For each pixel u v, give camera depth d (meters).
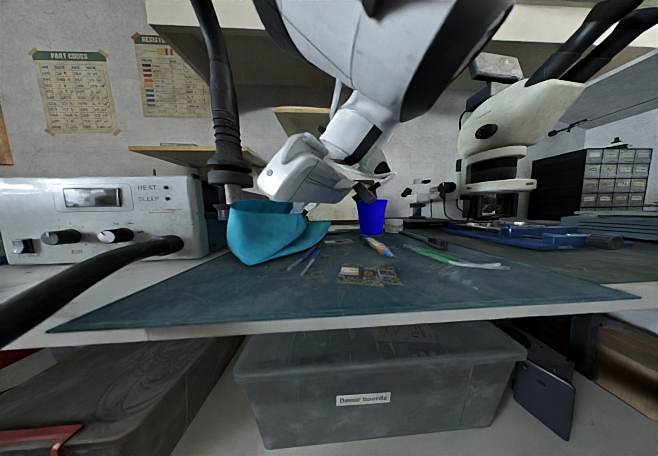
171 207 0.191
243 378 0.224
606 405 0.317
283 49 0.130
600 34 0.198
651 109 0.582
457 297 0.110
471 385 0.261
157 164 0.669
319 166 0.161
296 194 0.171
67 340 0.101
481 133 0.307
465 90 0.717
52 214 0.184
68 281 0.106
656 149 0.575
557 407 0.274
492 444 0.268
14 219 0.182
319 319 0.110
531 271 0.150
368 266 0.171
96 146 0.649
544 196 0.673
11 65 0.605
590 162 0.593
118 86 0.633
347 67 0.108
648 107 0.578
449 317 0.116
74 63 0.616
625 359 0.480
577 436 0.276
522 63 0.585
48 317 0.094
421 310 0.098
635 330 0.576
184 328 0.105
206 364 0.418
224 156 0.193
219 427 0.296
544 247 0.215
